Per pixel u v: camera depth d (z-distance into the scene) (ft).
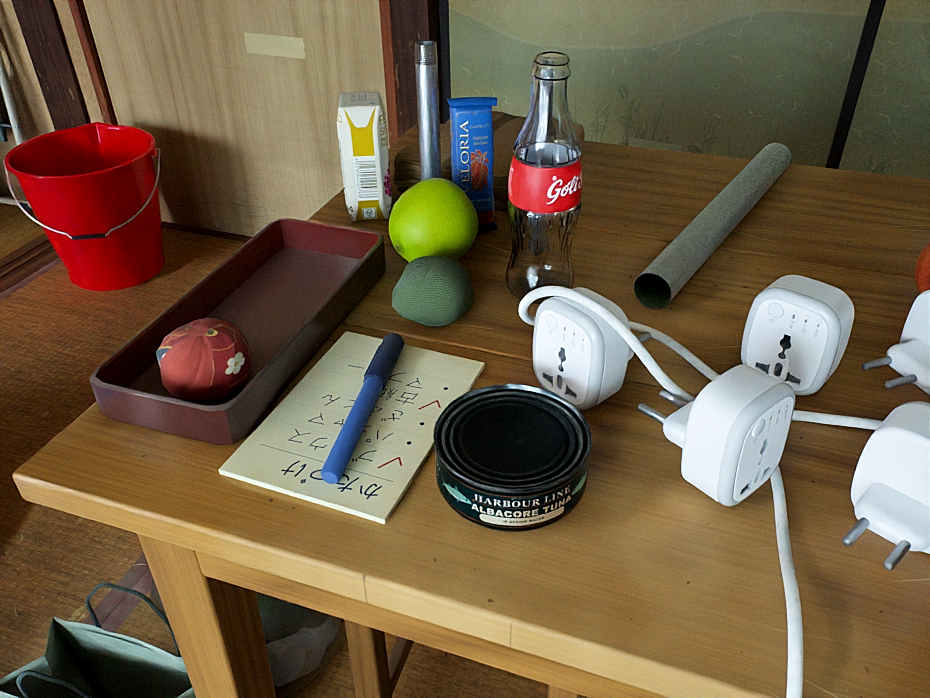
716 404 1.320
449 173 2.378
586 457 1.365
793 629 1.143
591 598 1.262
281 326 1.871
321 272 2.072
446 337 1.851
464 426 1.449
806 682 1.146
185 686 2.962
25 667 2.809
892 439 1.268
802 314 1.561
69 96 6.868
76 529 4.417
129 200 6.079
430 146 2.169
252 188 6.807
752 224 2.286
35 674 2.492
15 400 5.336
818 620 1.227
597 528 1.378
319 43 5.852
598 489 1.452
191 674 1.992
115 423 1.619
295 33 5.874
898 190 2.451
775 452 1.410
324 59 5.909
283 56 6.010
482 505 1.343
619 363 1.567
